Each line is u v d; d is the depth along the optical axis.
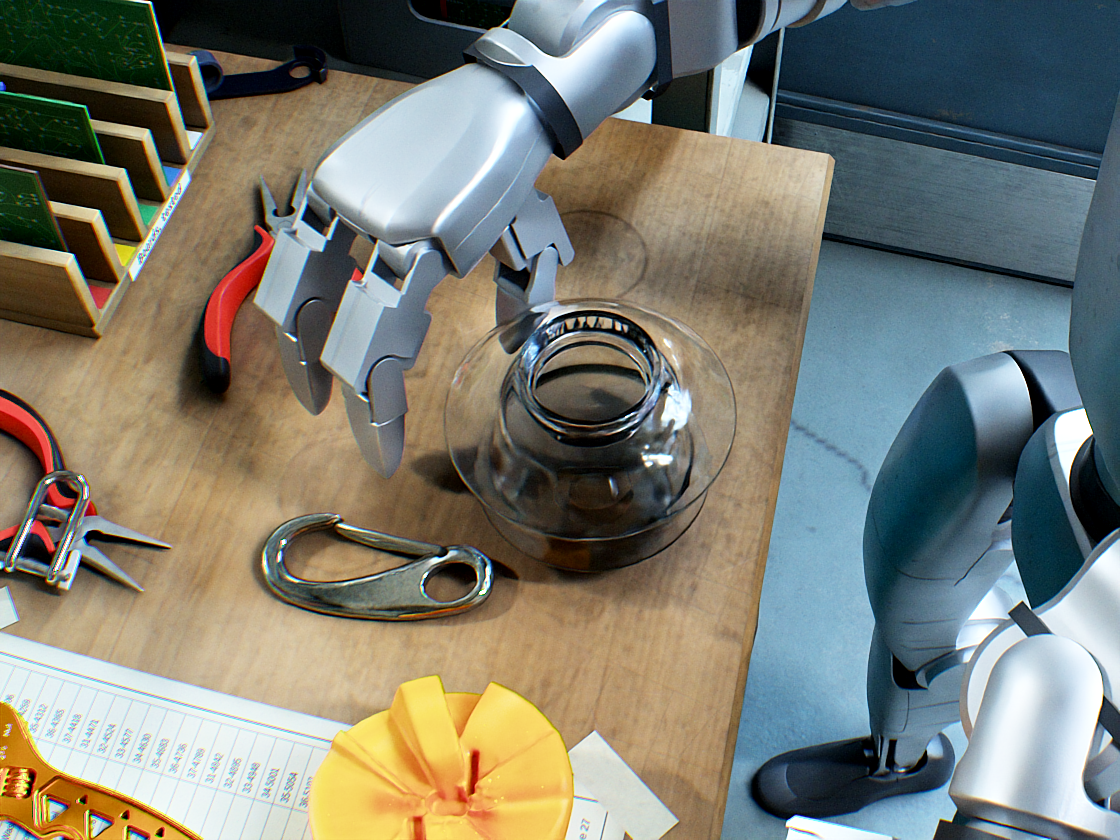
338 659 0.532
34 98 0.591
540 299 0.589
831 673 1.444
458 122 0.521
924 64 1.606
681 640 0.563
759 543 0.598
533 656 0.548
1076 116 1.634
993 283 1.836
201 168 0.686
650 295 0.678
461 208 0.503
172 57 0.660
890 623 1.002
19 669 0.502
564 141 0.547
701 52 0.590
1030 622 0.421
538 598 0.565
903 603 0.965
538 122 0.536
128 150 0.629
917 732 1.209
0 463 0.559
